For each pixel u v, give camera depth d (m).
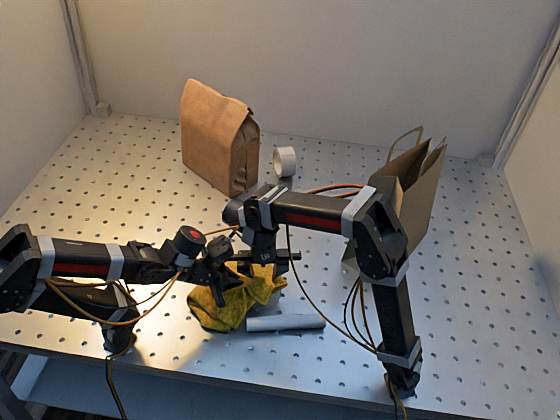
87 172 1.406
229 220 0.947
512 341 1.066
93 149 1.493
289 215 0.832
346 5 1.308
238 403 1.388
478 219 1.373
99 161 1.450
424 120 1.524
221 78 1.518
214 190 1.386
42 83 1.343
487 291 1.172
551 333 1.089
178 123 1.638
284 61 1.449
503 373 1.004
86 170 1.413
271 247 0.957
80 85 1.560
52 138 1.440
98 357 0.967
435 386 0.971
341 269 1.193
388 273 0.746
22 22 1.210
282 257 1.021
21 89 1.249
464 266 1.230
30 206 1.281
